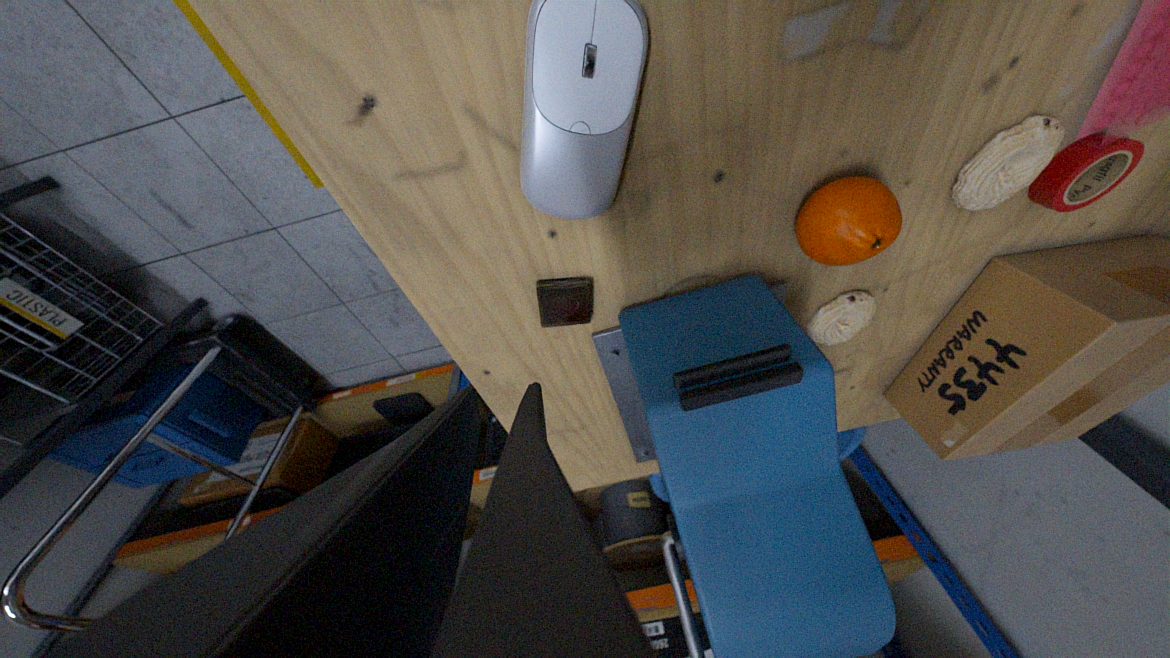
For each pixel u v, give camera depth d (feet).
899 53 0.645
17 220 3.168
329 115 0.600
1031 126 0.746
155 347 3.384
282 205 3.363
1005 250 1.008
